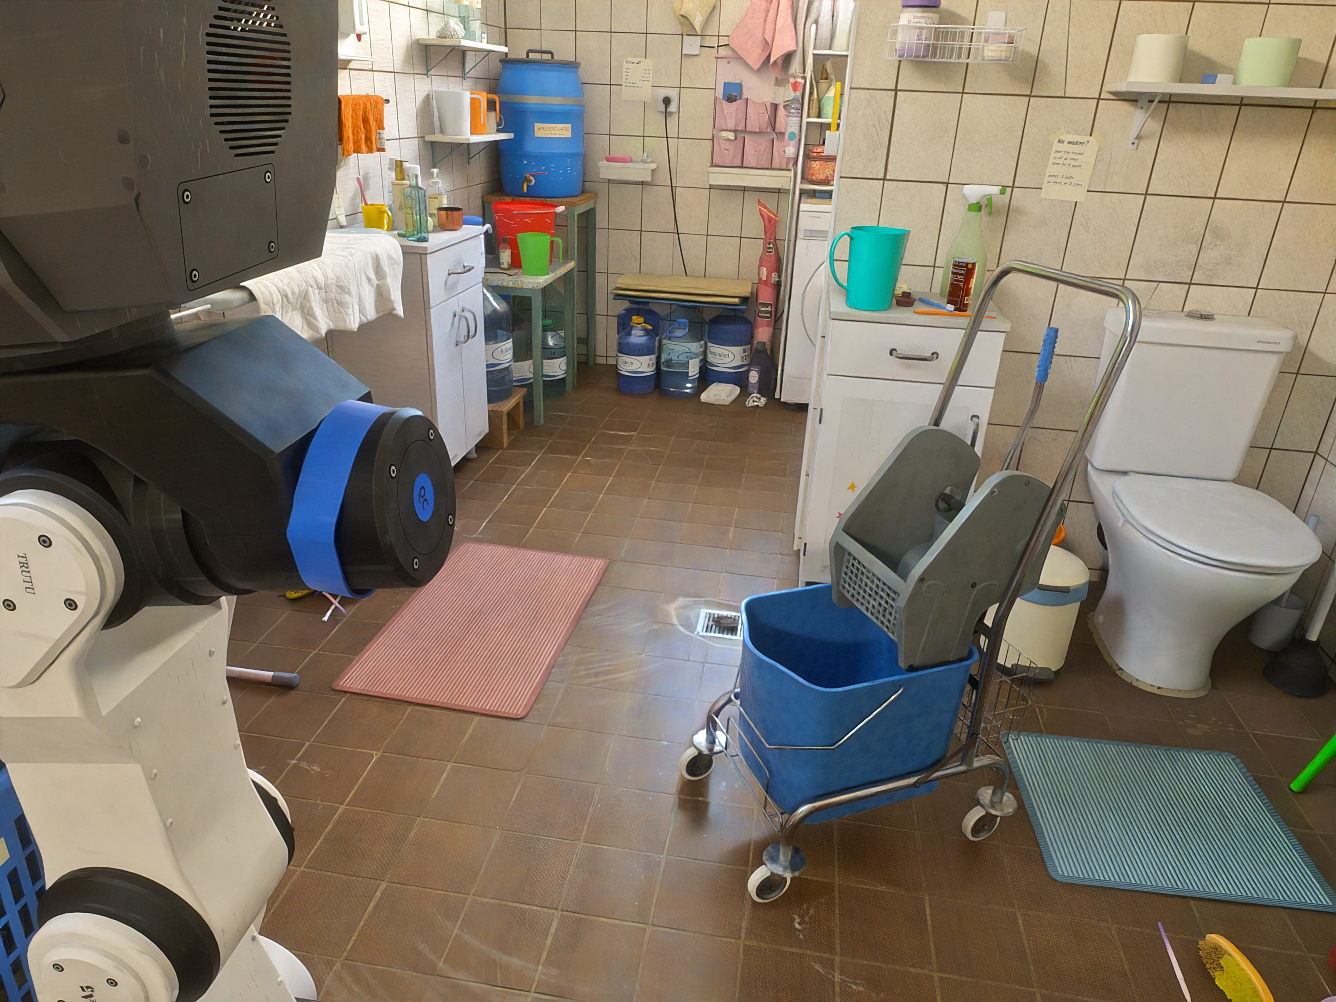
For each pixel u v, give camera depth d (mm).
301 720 1909
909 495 1614
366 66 2792
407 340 2714
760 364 4045
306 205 552
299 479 510
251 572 539
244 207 488
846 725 1443
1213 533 1887
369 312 2170
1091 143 2156
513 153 3767
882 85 2178
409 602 2352
